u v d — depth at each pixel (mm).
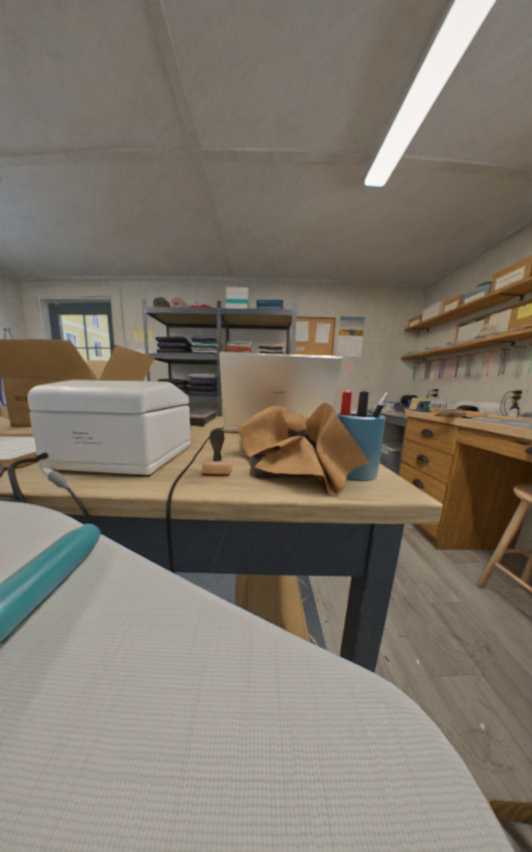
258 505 240
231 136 865
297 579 744
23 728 72
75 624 109
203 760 68
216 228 1400
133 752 69
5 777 61
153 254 1705
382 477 315
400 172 991
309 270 1900
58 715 76
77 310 2185
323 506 240
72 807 57
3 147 877
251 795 61
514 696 615
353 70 652
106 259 1772
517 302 1282
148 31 571
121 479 285
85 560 151
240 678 91
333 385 547
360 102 736
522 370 1257
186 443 421
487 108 719
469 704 603
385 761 68
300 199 1171
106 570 143
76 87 694
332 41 590
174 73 663
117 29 564
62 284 2069
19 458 342
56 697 81
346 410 320
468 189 1051
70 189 1108
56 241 1532
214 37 587
